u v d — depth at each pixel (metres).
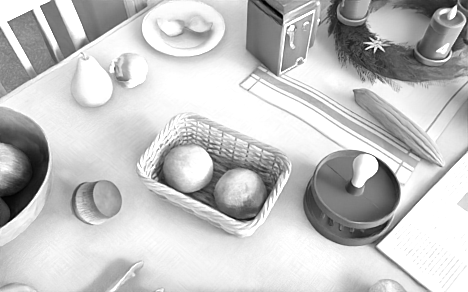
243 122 0.808
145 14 0.965
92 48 0.903
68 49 1.721
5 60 1.900
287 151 0.774
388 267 0.662
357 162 0.615
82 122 0.798
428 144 0.750
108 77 0.792
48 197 0.713
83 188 0.658
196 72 0.875
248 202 0.663
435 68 0.813
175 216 0.699
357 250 0.676
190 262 0.658
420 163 0.767
